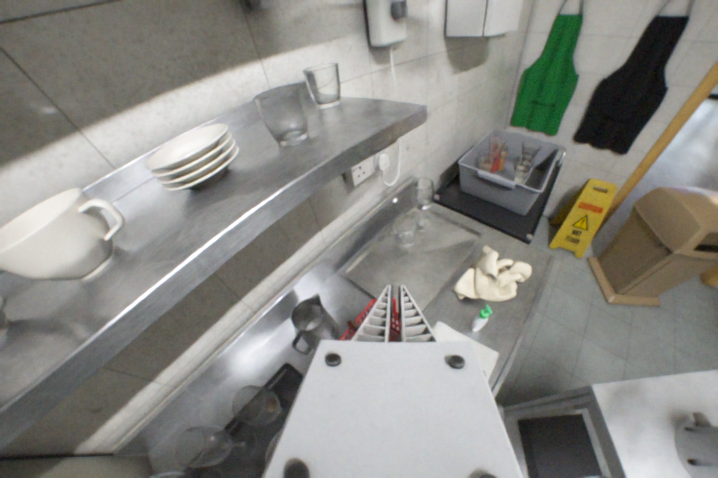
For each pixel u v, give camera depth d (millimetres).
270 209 212
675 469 347
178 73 279
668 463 356
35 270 134
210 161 227
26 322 150
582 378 1152
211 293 500
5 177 195
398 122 291
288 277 684
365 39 480
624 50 993
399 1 408
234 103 359
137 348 405
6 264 121
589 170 1514
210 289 494
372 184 785
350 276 792
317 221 672
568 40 1120
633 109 1116
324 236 726
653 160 1193
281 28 347
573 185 1667
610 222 1862
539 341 1340
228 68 324
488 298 670
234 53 318
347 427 59
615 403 449
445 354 84
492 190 915
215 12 272
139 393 442
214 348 571
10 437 111
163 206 236
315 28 388
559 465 771
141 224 220
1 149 185
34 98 189
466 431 55
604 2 927
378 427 59
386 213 883
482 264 683
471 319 645
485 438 53
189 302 464
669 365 1079
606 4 927
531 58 1317
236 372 625
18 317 155
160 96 277
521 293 668
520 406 837
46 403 122
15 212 212
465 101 1016
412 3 517
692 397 415
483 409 61
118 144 266
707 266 979
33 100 189
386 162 674
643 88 1024
